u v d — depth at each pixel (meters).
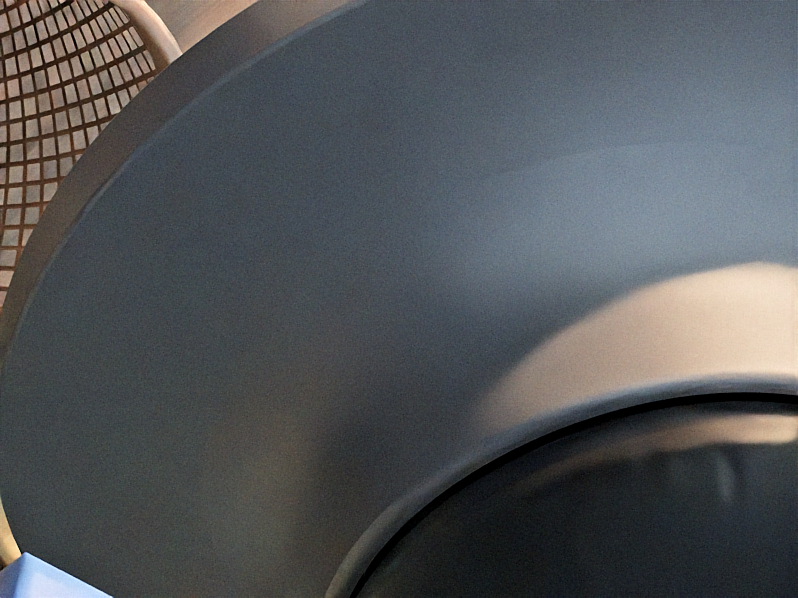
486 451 0.118
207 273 0.127
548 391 0.118
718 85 0.124
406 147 0.122
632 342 0.119
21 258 0.130
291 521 0.133
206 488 0.139
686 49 0.122
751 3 0.121
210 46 0.120
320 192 0.123
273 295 0.127
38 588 0.069
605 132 0.123
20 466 0.138
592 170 0.123
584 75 0.121
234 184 0.122
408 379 0.124
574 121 0.122
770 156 0.127
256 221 0.124
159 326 0.130
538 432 0.117
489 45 0.119
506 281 0.123
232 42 0.118
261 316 0.128
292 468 0.131
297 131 0.120
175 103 0.119
